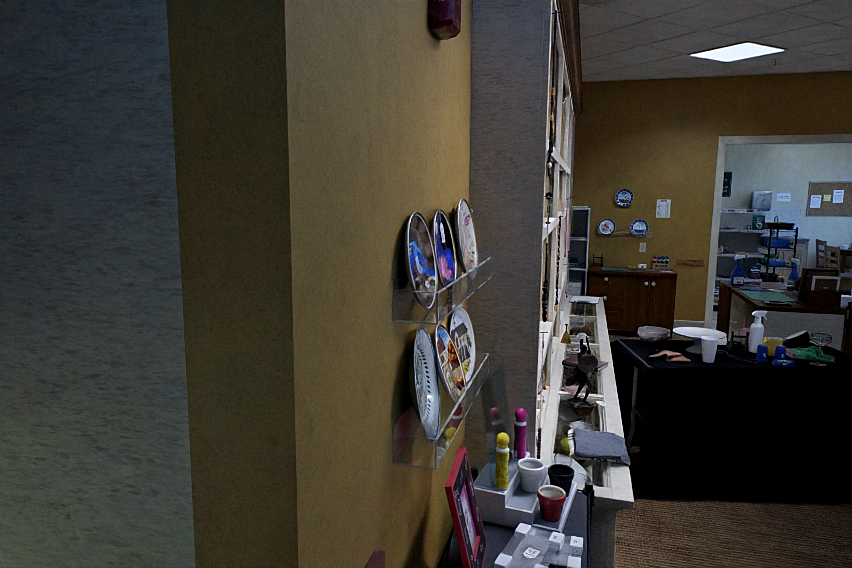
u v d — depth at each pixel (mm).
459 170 1624
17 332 834
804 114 6616
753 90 6708
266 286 726
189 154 728
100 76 744
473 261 1642
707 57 5802
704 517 3120
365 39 912
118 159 754
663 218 7127
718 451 3218
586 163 7261
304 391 763
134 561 838
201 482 790
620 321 6990
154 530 821
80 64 749
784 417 3176
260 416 753
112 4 726
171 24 710
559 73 2468
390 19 1020
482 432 1865
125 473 820
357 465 962
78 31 743
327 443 841
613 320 7008
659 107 6973
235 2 685
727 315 5315
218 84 705
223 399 764
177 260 753
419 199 1248
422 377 1280
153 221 754
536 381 1799
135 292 775
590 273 7001
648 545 2868
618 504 1747
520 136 1712
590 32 4962
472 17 1701
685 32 4953
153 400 792
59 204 786
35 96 772
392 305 1101
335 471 874
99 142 758
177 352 772
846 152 10302
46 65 762
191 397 776
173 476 801
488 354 1703
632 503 1736
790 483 3229
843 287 5075
